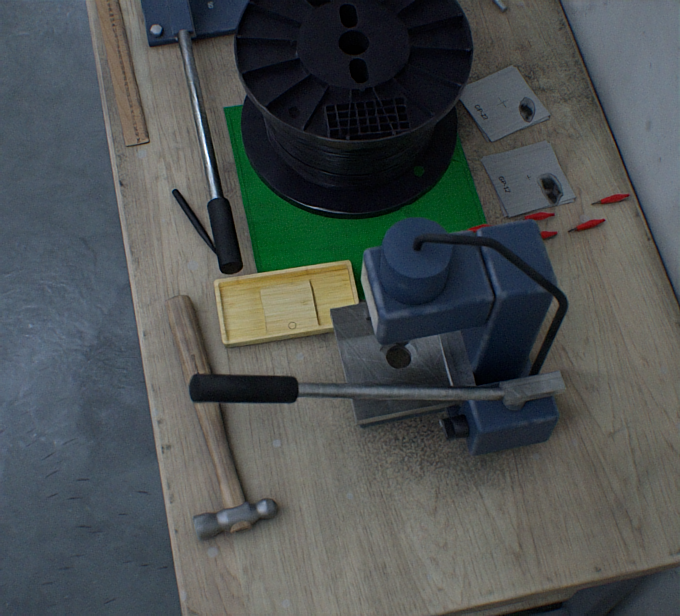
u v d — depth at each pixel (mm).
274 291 1486
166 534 2251
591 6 1625
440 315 1209
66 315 2461
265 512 1349
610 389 1451
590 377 1458
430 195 1574
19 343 2429
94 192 2600
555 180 1585
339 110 1427
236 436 1414
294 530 1362
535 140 1619
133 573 2216
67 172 2623
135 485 2294
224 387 1102
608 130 1629
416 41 1478
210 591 1328
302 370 1455
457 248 1228
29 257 2522
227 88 1651
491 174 1588
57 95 2719
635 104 1536
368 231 1546
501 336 1295
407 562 1348
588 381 1455
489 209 1567
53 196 2594
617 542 1363
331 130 1401
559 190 1577
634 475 1400
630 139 1575
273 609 1320
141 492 2288
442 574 1342
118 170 1585
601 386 1452
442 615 1331
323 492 1384
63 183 2610
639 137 1543
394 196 1554
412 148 1512
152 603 2191
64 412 2361
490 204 1571
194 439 1411
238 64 1440
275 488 1385
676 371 1463
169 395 1437
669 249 1514
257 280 1498
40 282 2495
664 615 1786
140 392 2384
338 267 1507
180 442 1409
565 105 1648
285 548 1353
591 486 1393
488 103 1642
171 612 2184
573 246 1543
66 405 2368
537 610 2197
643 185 1560
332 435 1417
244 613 1318
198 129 1530
